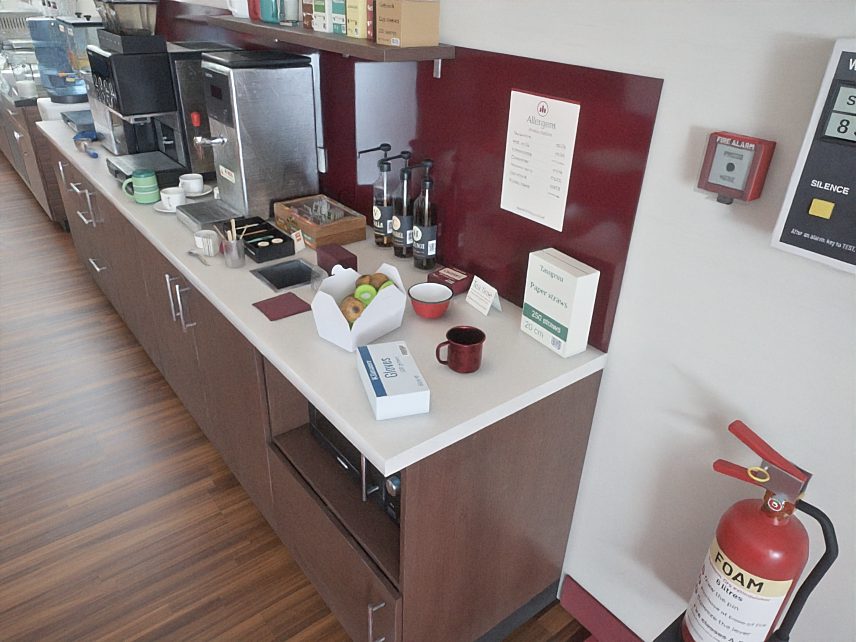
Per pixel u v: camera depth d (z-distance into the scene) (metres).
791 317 1.137
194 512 2.206
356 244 2.046
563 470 1.616
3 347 3.094
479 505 1.426
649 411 1.456
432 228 1.809
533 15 1.399
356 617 1.616
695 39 1.133
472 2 1.532
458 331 1.437
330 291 1.529
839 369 1.097
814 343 1.118
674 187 1.247
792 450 1.207
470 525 1.438
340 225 1.997
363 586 1.511
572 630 1.854
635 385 1.467
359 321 1.431
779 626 1.342
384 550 1.469
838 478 1.152
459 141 1.700
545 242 1.554
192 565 2.012
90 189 2.861
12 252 4.086
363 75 1.967
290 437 1.809
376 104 1.956
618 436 1.555
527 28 1.422
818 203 0.967
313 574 1.808
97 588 1.927
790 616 1.180
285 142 2.093
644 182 1.297
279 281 1.903
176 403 2.746
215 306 1.723
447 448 1.257
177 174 2.458
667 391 1.400
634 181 1.306
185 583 1.953
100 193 2.703
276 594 1.929
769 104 1.066
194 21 2.914
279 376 1.734
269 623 1.843
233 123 1.972
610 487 1.628
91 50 2.319
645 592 1.635
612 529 1.666
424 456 1.220
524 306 1.554
